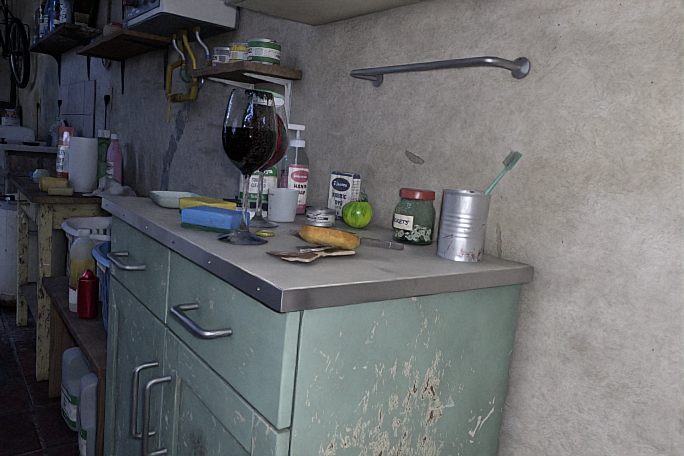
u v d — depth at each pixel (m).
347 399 0.654
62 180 2.297
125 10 2.641
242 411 0.669
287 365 0.591
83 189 2.258
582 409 0.771
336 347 0.629
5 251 2.811
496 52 0.885
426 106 1.013
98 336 1.494
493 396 0.841
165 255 0.894
